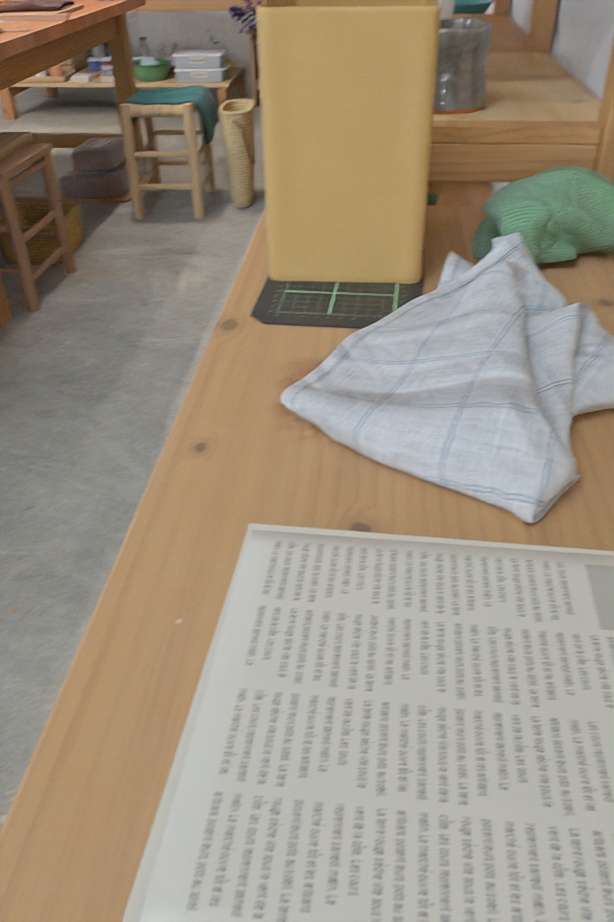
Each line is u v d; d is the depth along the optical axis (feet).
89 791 0.893
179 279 8.894
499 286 1.714
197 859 0.814
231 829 0.839
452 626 1.072
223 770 0.898
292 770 0.895
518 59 3.967
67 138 12.166
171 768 0.911
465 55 2.809
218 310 8.186
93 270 9.152
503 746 0.916
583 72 3.527
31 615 4.649
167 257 9.468
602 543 1.231
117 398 6.723
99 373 7.093
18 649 4.435
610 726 0.938
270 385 1.655
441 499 1.328
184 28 19.472
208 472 1.400
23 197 8.614
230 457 1.438
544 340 1.578
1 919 0.781
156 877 0.800
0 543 5.187
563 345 1.546
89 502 5.537
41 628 4.563
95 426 6.359
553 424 1.438
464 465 1.305
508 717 0.950
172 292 8.591
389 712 0.959
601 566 1.169
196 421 1.542
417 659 1.026
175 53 15.384
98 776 0.909
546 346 1.559
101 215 10.824
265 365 1.729
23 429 6.335
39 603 4.729
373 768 0.895
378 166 1.909
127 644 1.073
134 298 8.469
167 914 0.770
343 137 1.875
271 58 1.782
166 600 1.141
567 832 0.828
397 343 1.686
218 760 0.908
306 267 2.079
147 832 0.853
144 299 8.444
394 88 1.802
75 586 4.845
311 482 1.372
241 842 0.827
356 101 1.825
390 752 0.912
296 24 1.741
